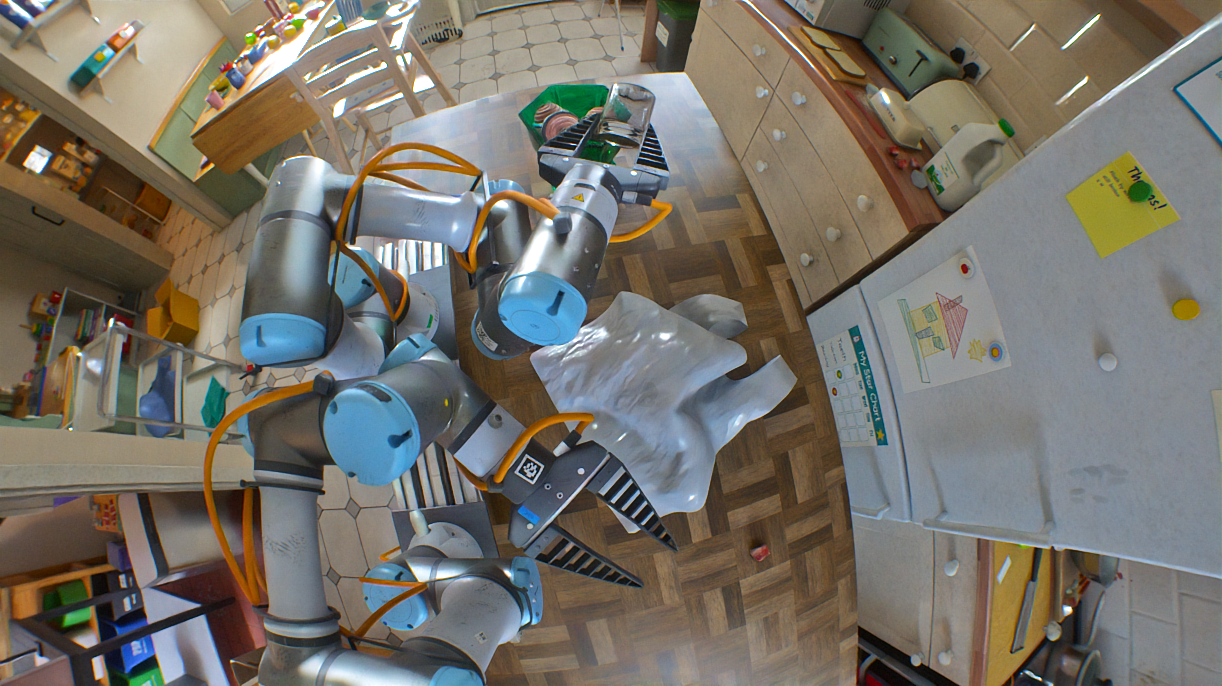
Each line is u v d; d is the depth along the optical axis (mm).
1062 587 287
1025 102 373
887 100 565
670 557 567
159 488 555
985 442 382
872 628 734
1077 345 199
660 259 701
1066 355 218
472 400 299
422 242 710
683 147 776
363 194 263
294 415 196
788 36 686
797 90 774
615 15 2022
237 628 961
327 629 158
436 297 631
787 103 841
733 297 684
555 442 617
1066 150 159
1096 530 146
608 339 586
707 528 580
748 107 1050
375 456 184
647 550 571
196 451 777
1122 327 135
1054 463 231
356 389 185
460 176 753
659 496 553
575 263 266
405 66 1041
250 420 193
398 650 173
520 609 324
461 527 534
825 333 885
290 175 211
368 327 399
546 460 313
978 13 366
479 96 1758
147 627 470
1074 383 205
